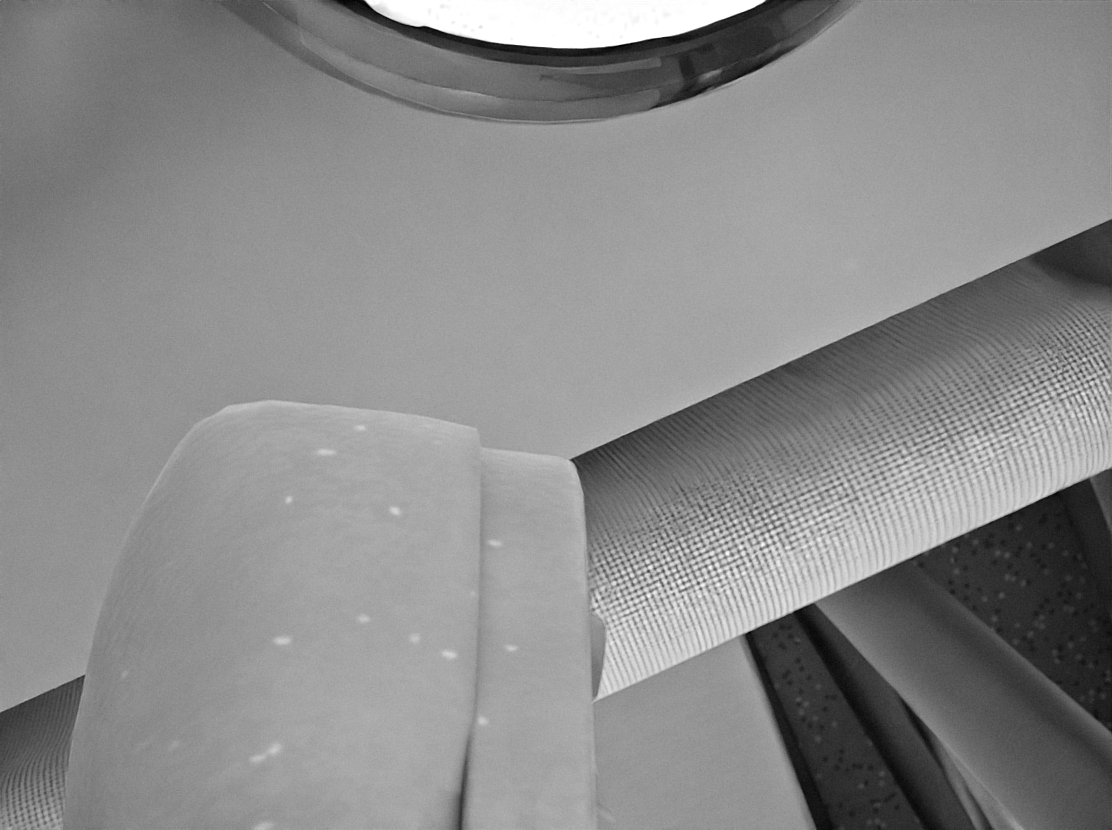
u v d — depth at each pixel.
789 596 0.435
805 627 0.917
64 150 0.323
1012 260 0.339
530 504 0.082
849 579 0.440
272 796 0.071
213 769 0.072
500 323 0.333
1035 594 1.290
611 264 0.333
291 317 0.329
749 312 0.336
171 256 0.327
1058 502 1.284
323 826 0.070
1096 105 0.337
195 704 0.074
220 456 0.083
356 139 0.327
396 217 0.329
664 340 0.335
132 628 0.078
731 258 0.335
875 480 0.431
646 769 0.793
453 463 0.082
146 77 0.323
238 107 0.325
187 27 0.323
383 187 0.328
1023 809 0.494
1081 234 1.094
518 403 0.334
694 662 0.789
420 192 0.329
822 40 0.332
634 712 0.790
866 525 0.431
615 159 0.331
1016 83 0.336
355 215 0.329
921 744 0.925
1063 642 1.295
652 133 0.331
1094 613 1.294
